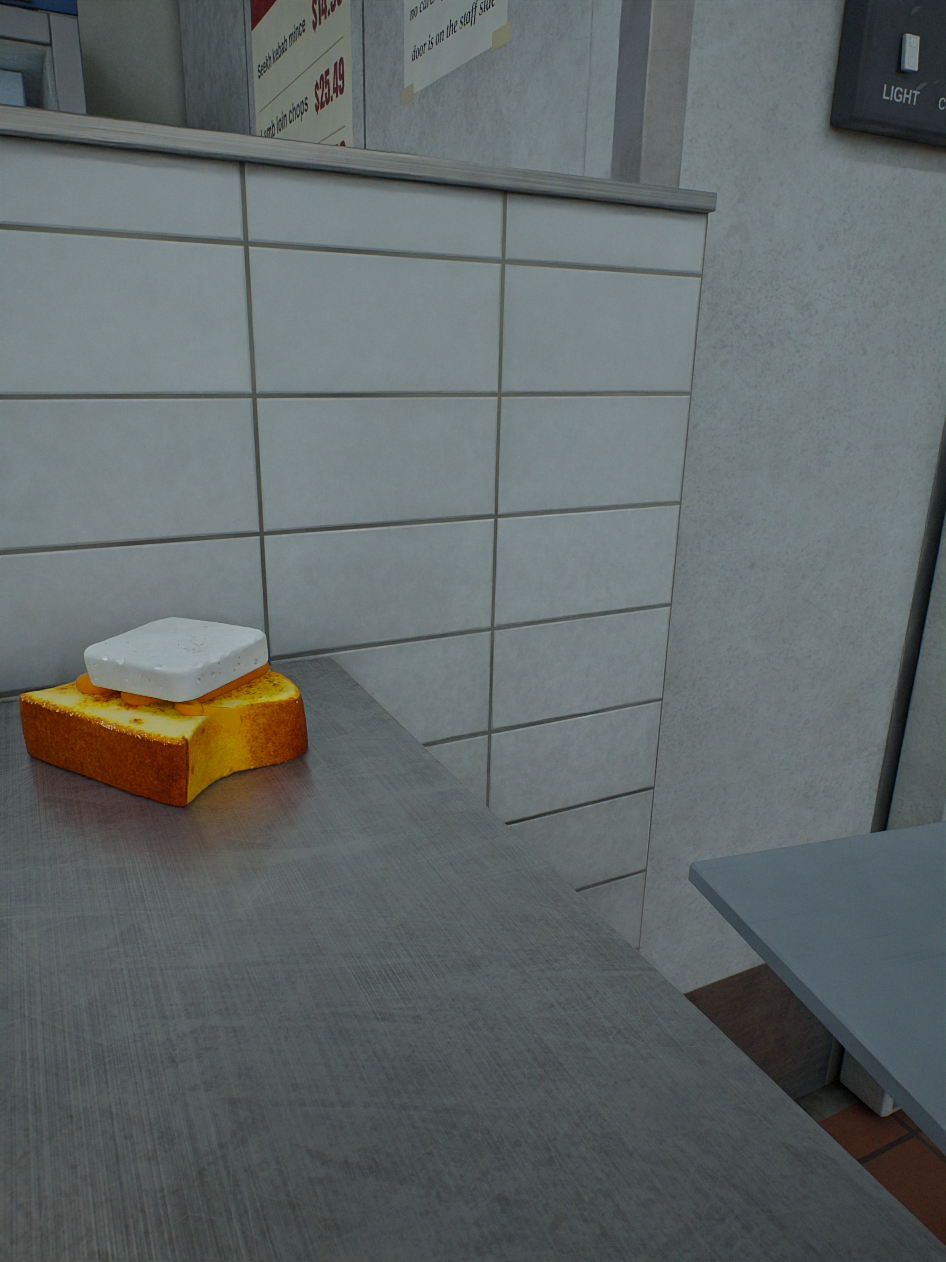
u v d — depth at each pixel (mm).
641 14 790
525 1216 247
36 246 542
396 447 684
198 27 2285
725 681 1066
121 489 603
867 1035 345
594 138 878
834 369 1002
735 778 1124
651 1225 245
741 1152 269
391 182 626
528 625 789
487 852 427
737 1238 242
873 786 1263
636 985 339
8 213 530
